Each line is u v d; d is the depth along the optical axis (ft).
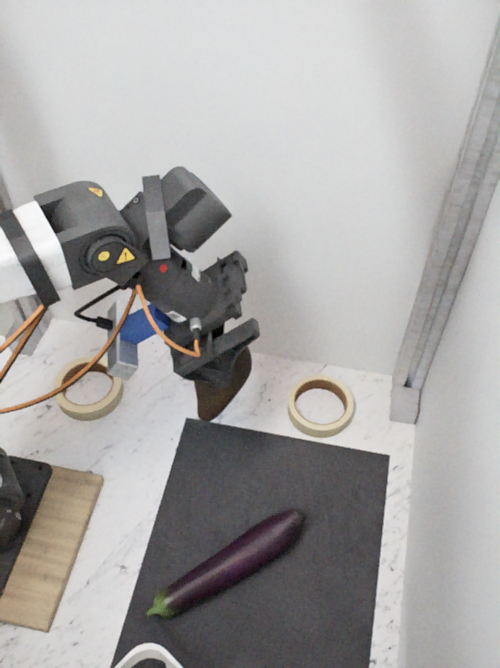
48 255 1.799
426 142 2.317
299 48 2.148
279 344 3.398
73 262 1.860
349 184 2.528
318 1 2.018
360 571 2.810
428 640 2.103
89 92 2.451
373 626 2.677
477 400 2.000
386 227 2.653
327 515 2.959
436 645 1.981
